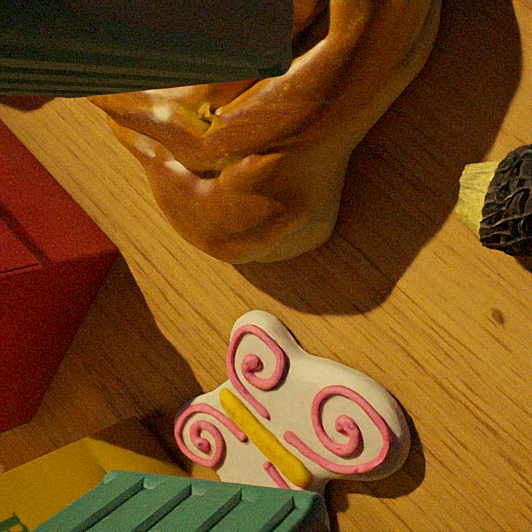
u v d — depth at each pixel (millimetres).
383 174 314
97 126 392
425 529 331
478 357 305
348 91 277
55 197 403
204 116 302
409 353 321
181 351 388
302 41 279
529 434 300
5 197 386
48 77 65
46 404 450
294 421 343
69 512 86
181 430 380
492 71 284
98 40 55
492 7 280
